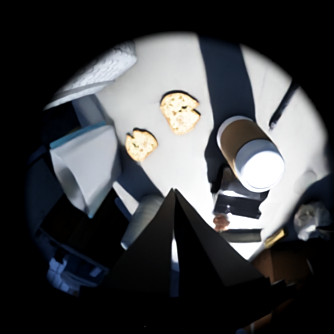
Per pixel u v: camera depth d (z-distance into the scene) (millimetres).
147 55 106
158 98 152
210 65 109
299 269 269
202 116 162
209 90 134
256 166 89
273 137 156
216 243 53
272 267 317
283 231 291
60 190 1585
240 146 97
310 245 310
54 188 1465
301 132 132
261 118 142
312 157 150
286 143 154
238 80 115
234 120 133
